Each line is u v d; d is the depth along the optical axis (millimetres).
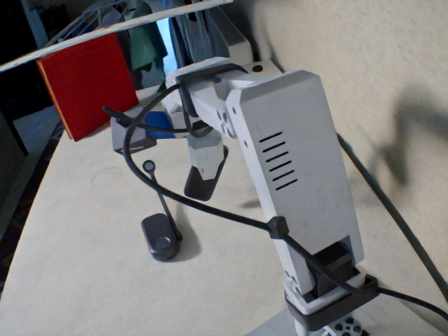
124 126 380
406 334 306
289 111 207
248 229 484
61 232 547
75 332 388
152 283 436
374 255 406
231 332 363
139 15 1096
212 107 245
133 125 246
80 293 439
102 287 442
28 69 3165
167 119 391
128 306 412
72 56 729
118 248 497
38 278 471
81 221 561
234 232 484
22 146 2483
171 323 384
